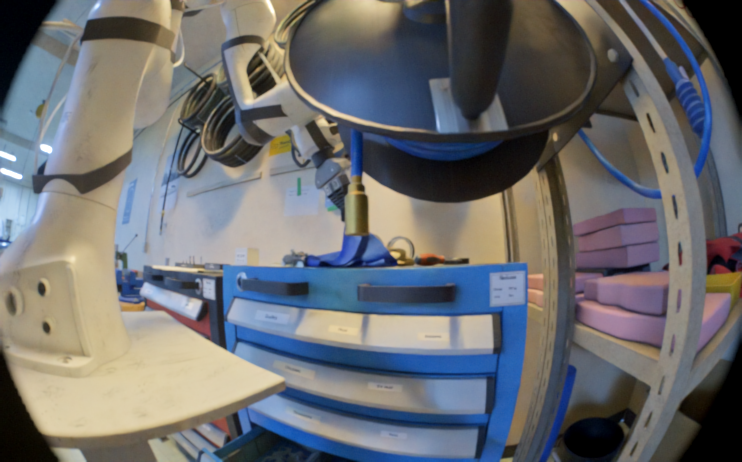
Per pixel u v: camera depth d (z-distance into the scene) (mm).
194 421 85
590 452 305
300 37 203
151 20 92
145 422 57
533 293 526
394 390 311
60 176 68
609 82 118
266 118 401
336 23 192
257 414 413
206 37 1531
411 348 302
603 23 82
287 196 1167
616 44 81
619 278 234
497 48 69
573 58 117
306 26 206
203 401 103
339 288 387
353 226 228
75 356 57
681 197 63
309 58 190
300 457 396
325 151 508
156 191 1693
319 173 535
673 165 67
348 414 347
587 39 109
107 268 125
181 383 115
